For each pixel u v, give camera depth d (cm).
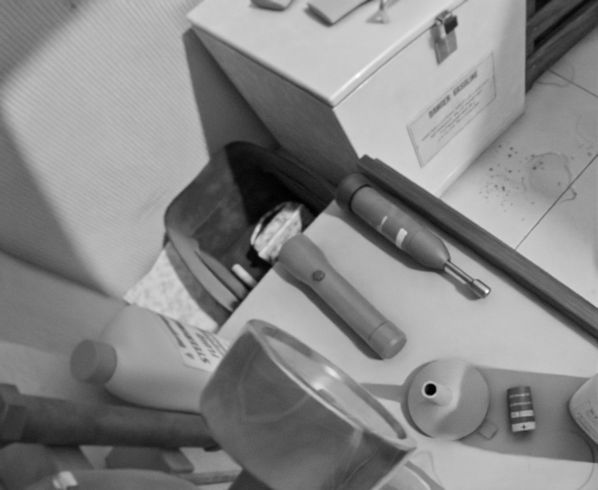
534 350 49.1
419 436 46.6
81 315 69.0
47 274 68.4
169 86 71.9
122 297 91.1
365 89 61.2
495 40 79.1
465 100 85.1
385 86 64.3
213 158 83.1
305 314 49.9
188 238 86.3
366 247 52.0
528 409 45.1
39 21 44.2
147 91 68.5
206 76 77.7
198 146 87.0
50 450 17.4
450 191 104.6
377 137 71.1
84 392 30.1
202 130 85.3
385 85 64.1
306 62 58.2
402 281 51.0
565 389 48.1
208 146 89.4
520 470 45.8
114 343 28.4
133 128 70.7
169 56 67.9
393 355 47.8
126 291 91.3
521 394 45.3
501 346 49.2
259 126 98.5
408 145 80.1
